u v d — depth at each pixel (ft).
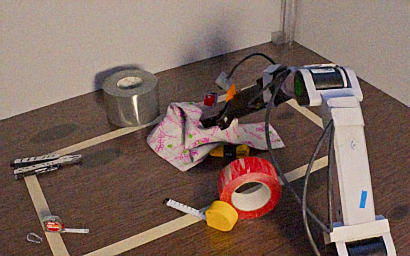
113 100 3.833
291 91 2.882
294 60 4.950
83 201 3.203
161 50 4.662
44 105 4.278
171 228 2.984
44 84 4.170
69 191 3.290
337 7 4.567
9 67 3.900
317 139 3.755
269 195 2.948
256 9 5.021
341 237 2.099
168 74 4.732
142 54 4.570
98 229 2.981
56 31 3.973
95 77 4.423
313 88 2.319
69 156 3.564
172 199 3.212
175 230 2.969
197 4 4.601
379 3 4.059
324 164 3.487
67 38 4.064
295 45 5.272
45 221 2.893
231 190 2.879
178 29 4.639
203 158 3.564
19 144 3.780
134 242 2.887
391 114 4.045
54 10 3.863
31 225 3.005
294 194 2.191
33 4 3.732
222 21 4.870
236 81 4.580
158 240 2.900
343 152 2.173
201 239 2.902
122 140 3.799
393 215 3.011
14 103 4.098
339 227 2.113
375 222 2.137
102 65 4.397
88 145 3.750
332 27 4.733
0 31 3.691
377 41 4.242
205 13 4.707
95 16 4.100
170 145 3.632
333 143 2.147
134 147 3.717
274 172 2.927
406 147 3.634
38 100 4.218
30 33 3.850
